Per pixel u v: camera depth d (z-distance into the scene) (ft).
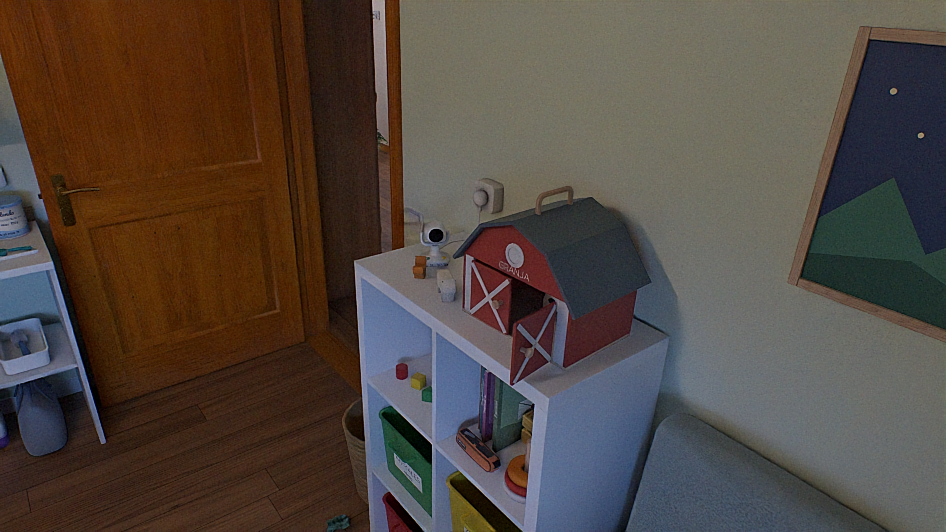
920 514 3.488
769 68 3.524
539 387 3.901
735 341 4.146
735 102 3.731
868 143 3.201
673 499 4.224
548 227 4.043
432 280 5.220
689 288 4.329
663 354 4.551
